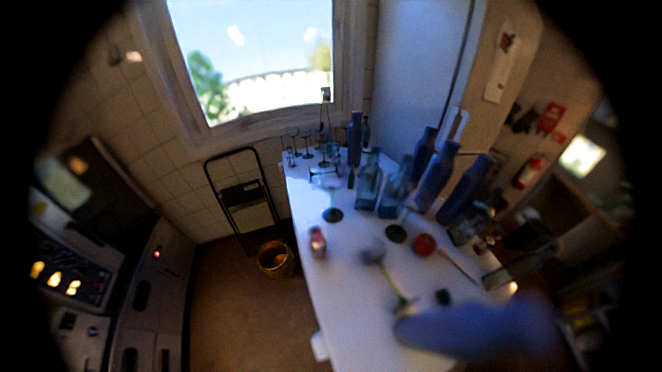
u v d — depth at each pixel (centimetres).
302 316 89.0
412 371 18.1
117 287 32.7
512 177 98.9
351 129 52.6
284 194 118.7
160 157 55.6
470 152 54.4
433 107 43.0
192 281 100.3
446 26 19.5
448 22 18.0
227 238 131.1
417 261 34.3
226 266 113.2
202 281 101.5
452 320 10.5
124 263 38.8
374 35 46.9
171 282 72.8
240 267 113.2
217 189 91.0
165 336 49.3
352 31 45.4
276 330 81.8
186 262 99.9
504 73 22.3
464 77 26.2
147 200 62.1
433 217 44.4
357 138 54.8
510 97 31.2
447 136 42.8
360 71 62.5
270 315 88.5
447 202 37.5
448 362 17.8
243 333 78.1
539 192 114.3
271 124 78.8
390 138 75.9
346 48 54.5
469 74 24.3
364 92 74.8
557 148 45.4
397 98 57.9
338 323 25.9
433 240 32.3
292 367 66.0
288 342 76.9
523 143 75.6
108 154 30.9
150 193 65.4
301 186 57.2
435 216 44.7
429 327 13.8
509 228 129.6
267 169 96.3
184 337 67.5
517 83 25.2
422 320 16.0
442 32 22.0
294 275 109.8
